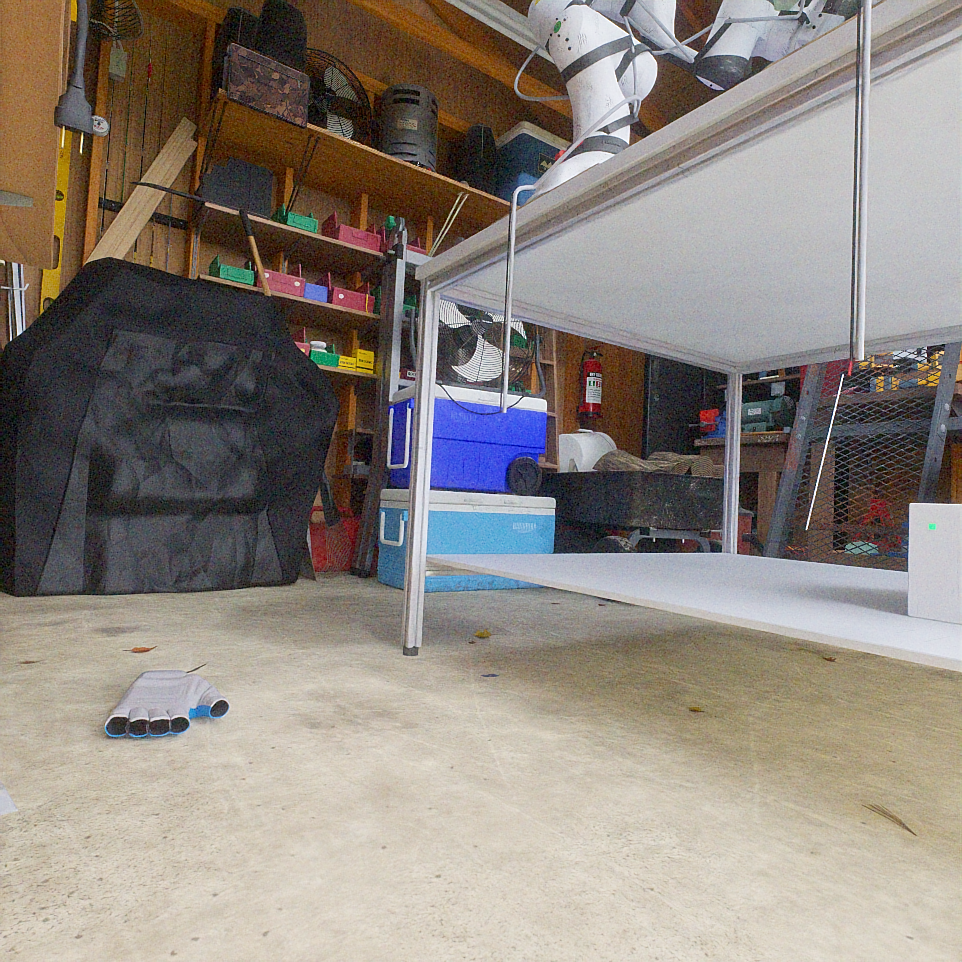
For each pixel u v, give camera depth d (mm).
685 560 1744
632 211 1122
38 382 1990
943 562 863
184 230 3006
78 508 2061
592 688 1270
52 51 580
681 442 3445
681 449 3444
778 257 1289
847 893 614
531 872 622
